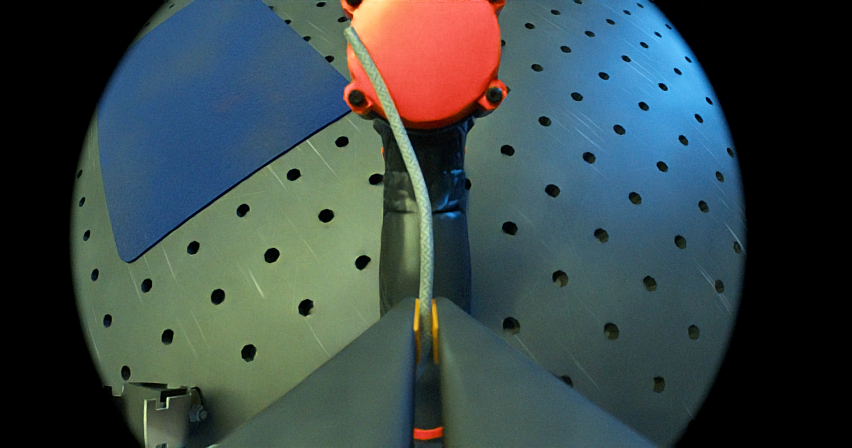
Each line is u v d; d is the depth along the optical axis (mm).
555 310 203
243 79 294
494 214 230
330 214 248
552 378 58
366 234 228
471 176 243
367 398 55
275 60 302
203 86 295
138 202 246
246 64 303
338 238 228
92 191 259
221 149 261
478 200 235
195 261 226
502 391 55
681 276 206
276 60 301
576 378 186
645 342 191
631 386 182
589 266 212
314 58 299
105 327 208
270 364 197
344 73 292
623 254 214
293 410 52
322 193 243
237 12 345
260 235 232
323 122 266
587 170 241
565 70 284
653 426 170
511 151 256
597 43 300
